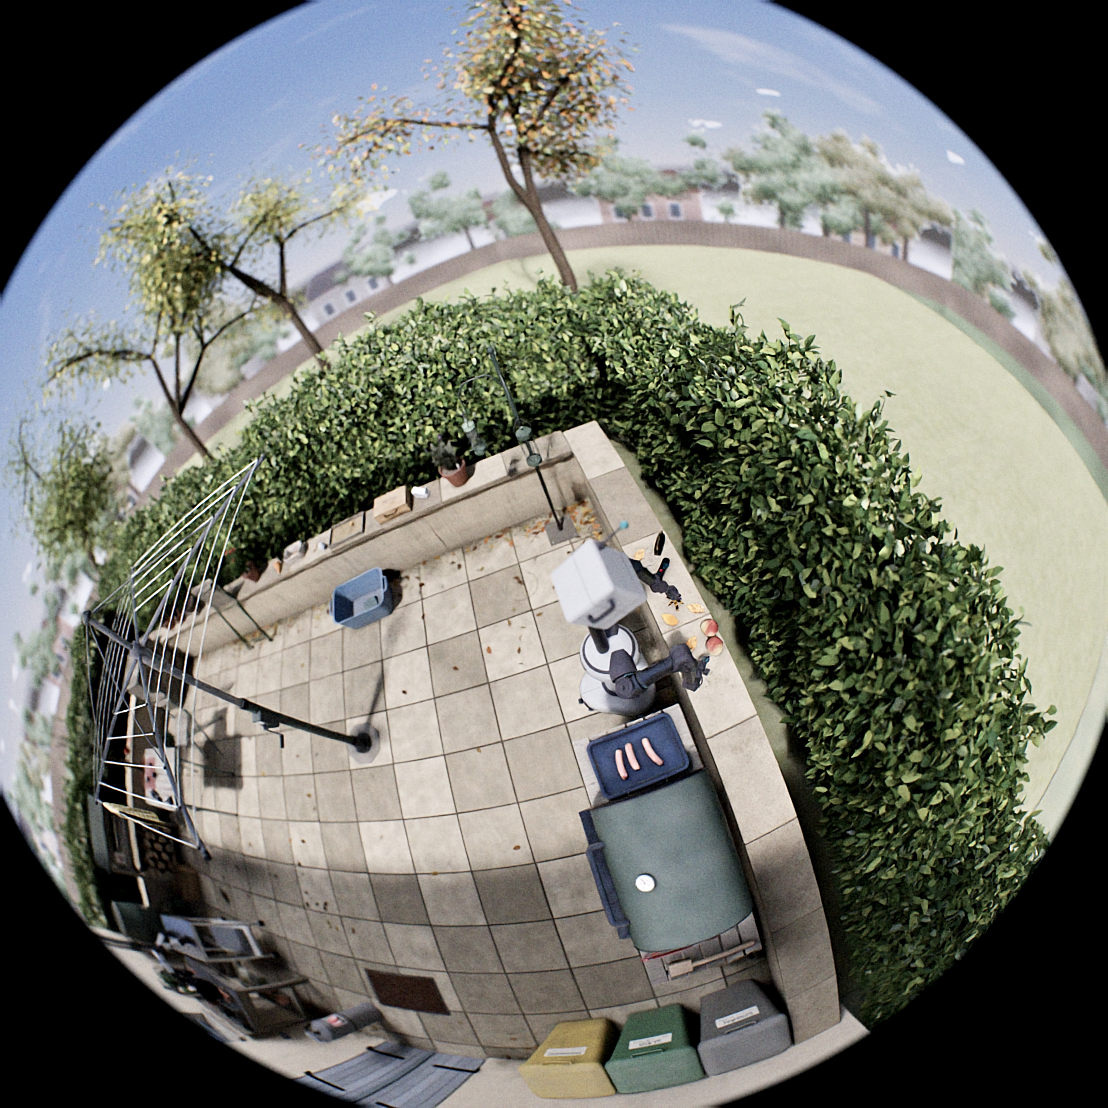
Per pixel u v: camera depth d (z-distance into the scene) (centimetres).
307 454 264.7
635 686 136.9
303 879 170.3
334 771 224.3
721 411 132.6
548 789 192.0
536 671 237.3
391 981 113.3
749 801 118.7
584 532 288.0
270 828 199.2
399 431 260.8
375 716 244.5
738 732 138.0
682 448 184.3
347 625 281.1
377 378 224.0
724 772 130.0
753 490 128.9
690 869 75.4
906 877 41.3
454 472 260.4
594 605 99.5
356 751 230.3
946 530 78.3
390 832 191.0
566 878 156.6
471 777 206.0
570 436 269.7
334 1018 61.4
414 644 271.2
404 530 282.4
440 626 274.4
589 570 102.5
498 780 201.6
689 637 169.6
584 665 153.2
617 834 90.5
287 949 123.1
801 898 80.4
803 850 95.3
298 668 285.7
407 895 161.4
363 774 219.5
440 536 297.9
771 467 116.2
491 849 175.7
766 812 112.9
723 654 159.9
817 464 99.4
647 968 66.3
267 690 280.3
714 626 161.5
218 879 162.8
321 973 110.8
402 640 275.8
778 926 75.5
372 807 203.6
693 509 206.6
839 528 91.6
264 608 305.6
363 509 325.4
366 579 298.8
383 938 139.4
